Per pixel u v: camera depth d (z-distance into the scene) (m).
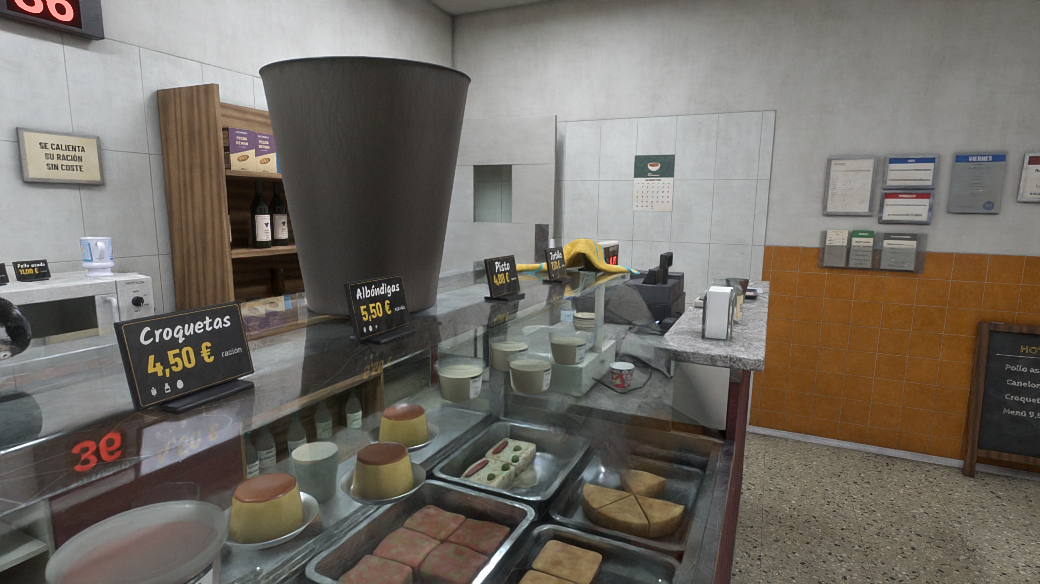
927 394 3.058
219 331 0.396
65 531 1.586
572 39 3.624
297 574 0.816
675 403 1.259
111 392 0.418
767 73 3.174
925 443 3.096
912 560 2.209
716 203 3.384
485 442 1.314
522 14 3.744
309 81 0.605
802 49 3.084
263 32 2.550
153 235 2.162
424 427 0.791
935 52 2.838
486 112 3.962
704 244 3.447
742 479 2.582
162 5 2.131
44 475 0.340
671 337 1.351
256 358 0.515
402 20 3.457
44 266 1.681
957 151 2.857
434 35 3.781
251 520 0.551
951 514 2.550
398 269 0.658
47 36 1.803
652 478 1.165
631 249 3.648
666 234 3.538
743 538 2.340
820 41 3.043
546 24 3.684
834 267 3.163
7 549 1.546
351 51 3.074
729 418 1.214
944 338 2.989
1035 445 2.796
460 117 0.680
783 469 2.969
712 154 3.354
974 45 2.769
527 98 3.814
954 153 2.864
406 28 3.499
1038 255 2.779
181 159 2.114
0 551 1.537
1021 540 2.355
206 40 2.303
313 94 0.606
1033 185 2.737
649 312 2.240
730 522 1.402
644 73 3.462
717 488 1.003
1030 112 2.715
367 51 3.191
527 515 0.968
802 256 3.224
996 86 2.755
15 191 1.759
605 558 0.933
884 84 2.948
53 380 1.549
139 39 2.066
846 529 2.417
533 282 1.062
